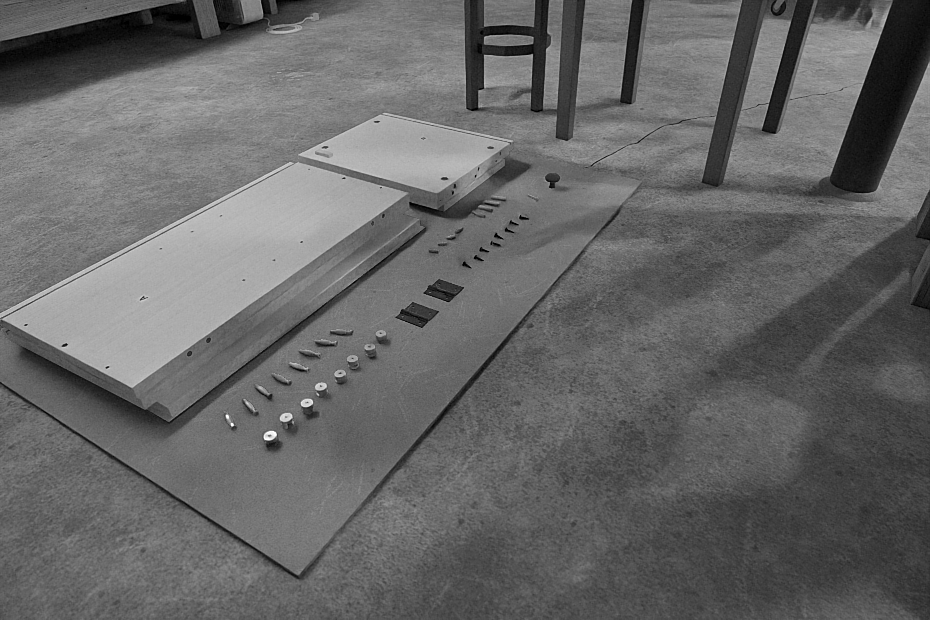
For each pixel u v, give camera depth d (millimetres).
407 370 866
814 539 656
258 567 639
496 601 607
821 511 683
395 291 1018
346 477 721
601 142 1520
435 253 1110
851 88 1815
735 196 1282
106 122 1678
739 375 857
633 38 1637
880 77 1145
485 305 984
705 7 2702
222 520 678
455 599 609
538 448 759
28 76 2027
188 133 1606
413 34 2396
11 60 2183
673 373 862
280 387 842
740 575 625
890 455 743
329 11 2745
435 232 1170
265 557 648
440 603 606
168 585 625
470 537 663
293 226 1080
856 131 1214
